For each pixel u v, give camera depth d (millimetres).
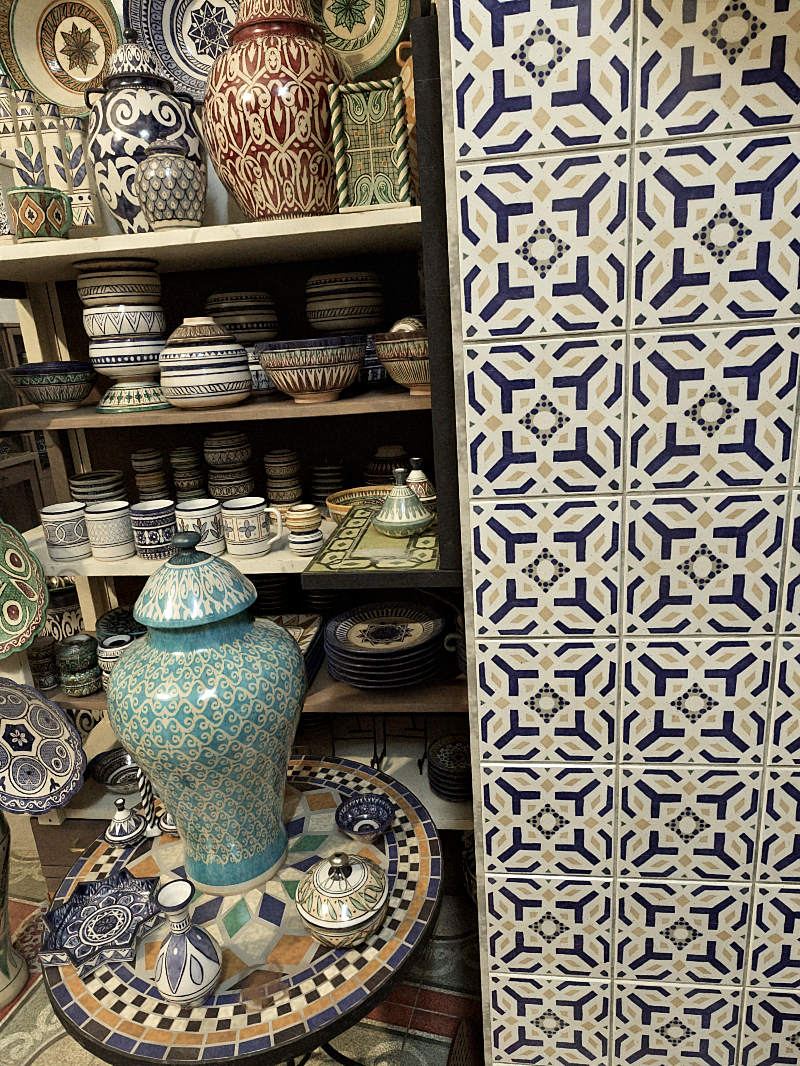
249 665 887
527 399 643
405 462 1414
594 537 673
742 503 647
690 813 748
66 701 1379
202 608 872
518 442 656
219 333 1187
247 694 868
